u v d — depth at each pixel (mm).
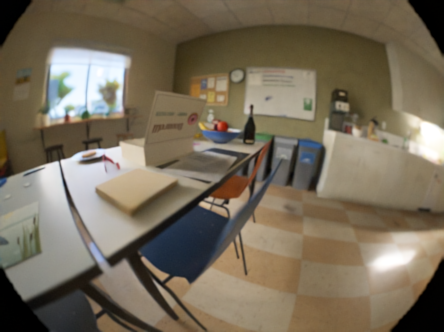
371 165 1178
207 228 595
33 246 64
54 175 312
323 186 1558
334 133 1391
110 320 250
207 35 2390
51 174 311
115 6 972
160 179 367
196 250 469
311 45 1623
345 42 1292
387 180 1054
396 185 964
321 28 1413
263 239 1043
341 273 566
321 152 1963
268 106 2244
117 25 1418
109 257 138
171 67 2881
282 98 2105
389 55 828
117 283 511
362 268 516
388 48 770
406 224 638
